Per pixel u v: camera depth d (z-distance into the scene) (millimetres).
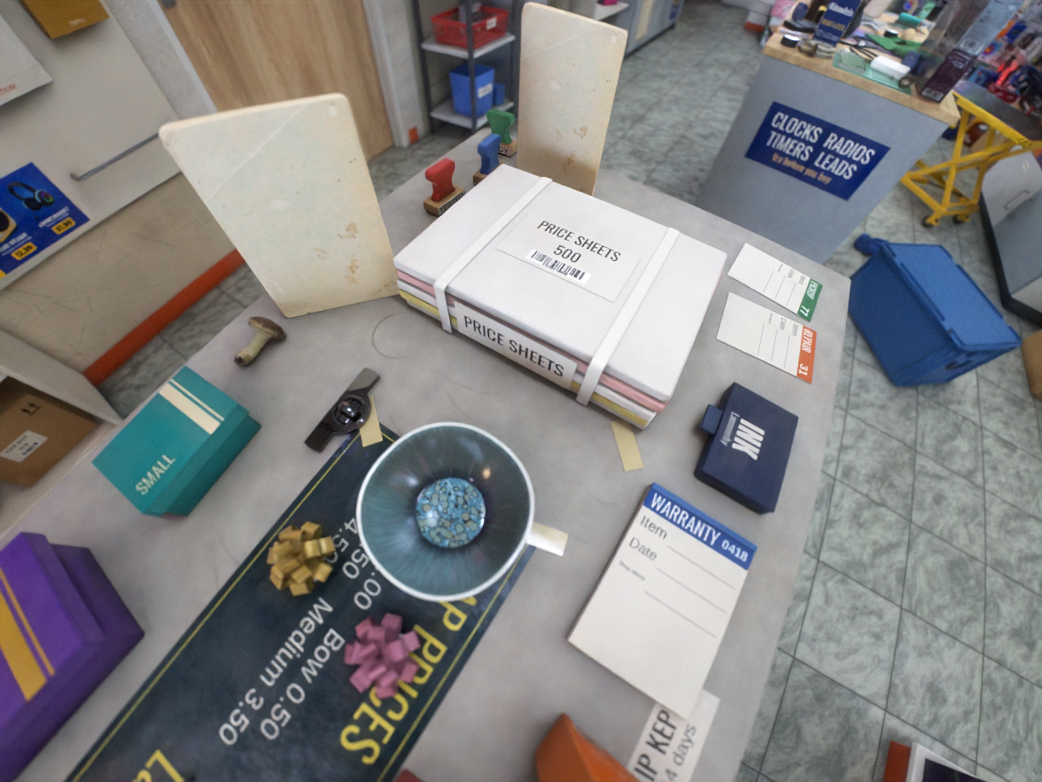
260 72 1374
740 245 490
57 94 870
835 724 913
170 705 232
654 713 245
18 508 1019
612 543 304
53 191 967
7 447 952
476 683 253
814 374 392
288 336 393
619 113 2522
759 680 255
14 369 859
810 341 412
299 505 309
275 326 370
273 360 378
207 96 1213
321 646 259
